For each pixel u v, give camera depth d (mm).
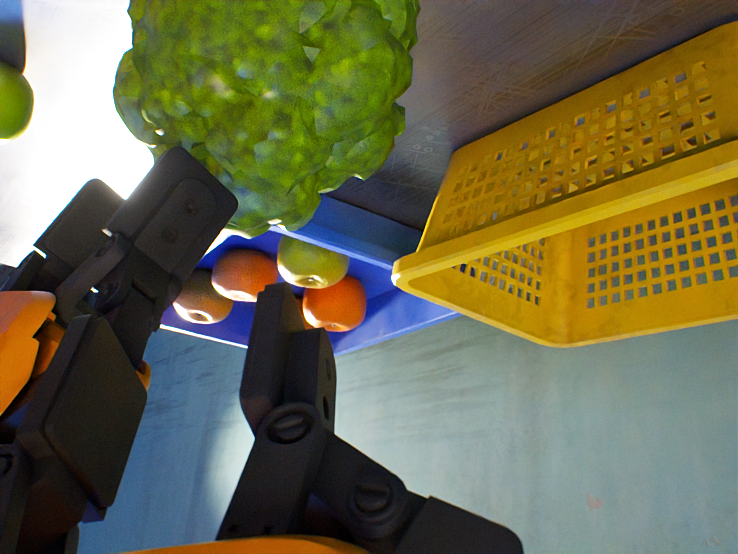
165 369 1568
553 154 421
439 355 840
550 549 641
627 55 400
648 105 435
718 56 360
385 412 892
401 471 836
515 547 118
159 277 236
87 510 166
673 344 601
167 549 115
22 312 219
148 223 239
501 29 391
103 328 180
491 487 718
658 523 568
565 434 664
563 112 432
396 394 885
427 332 870
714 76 356
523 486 686
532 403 706
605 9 370
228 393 1275
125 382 186
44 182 616
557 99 443
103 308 214
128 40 429
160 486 1404
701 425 562
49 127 531
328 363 171
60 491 154
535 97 443
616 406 629
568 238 580
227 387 1285
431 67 426
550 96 441
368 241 590
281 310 164
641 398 611
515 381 732
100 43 434
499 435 729
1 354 212
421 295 498
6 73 448
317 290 720
